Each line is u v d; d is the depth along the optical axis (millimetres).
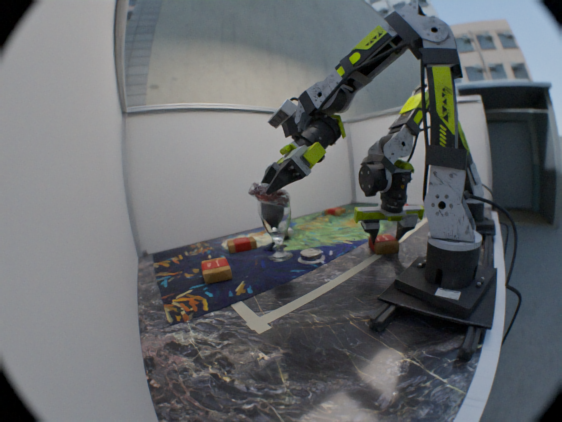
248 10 873
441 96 209
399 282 296
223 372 200
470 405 79
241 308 347
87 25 75
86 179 172
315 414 136
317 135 385
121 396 78
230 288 423
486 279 217
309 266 500
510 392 285
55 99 69
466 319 178
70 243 105
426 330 217
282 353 233
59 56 52
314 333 267
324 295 366
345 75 308
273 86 1031
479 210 469
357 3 1602
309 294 376
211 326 296
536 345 399
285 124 383
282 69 1056
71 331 63
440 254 245
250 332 281
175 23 655
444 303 216
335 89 327
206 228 838
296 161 326
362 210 475
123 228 441
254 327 292
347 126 1327
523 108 2340
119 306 204
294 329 281
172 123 718
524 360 392
